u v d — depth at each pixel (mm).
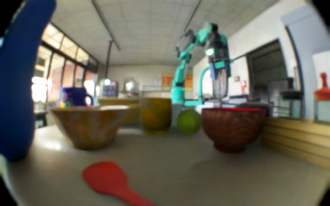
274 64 3028
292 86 99
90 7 1110
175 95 671
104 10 1336
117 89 2479
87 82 3978
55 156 82
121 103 293
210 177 87
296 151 67
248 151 130
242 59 1993
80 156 105
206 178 86
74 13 1059
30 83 55
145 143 184
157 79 4964
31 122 58
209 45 307
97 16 1441
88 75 3848
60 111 85
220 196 60
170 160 126
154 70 4936
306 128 57
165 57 4122
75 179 62
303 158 51
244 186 63
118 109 140
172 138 217
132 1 1275
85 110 100
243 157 115
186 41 2850
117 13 1530
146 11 1611
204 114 149
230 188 66
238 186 66
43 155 70
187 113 227
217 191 66
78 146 115
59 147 108
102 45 2732
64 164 76
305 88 415
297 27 282
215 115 128
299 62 434
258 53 2681
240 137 110
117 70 4659
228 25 1817
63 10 800
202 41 359
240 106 225
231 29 1935
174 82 675
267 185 52
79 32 1751
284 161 73
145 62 4642
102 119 122
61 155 90
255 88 4068
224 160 117
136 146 168
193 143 187
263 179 62
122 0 1200
